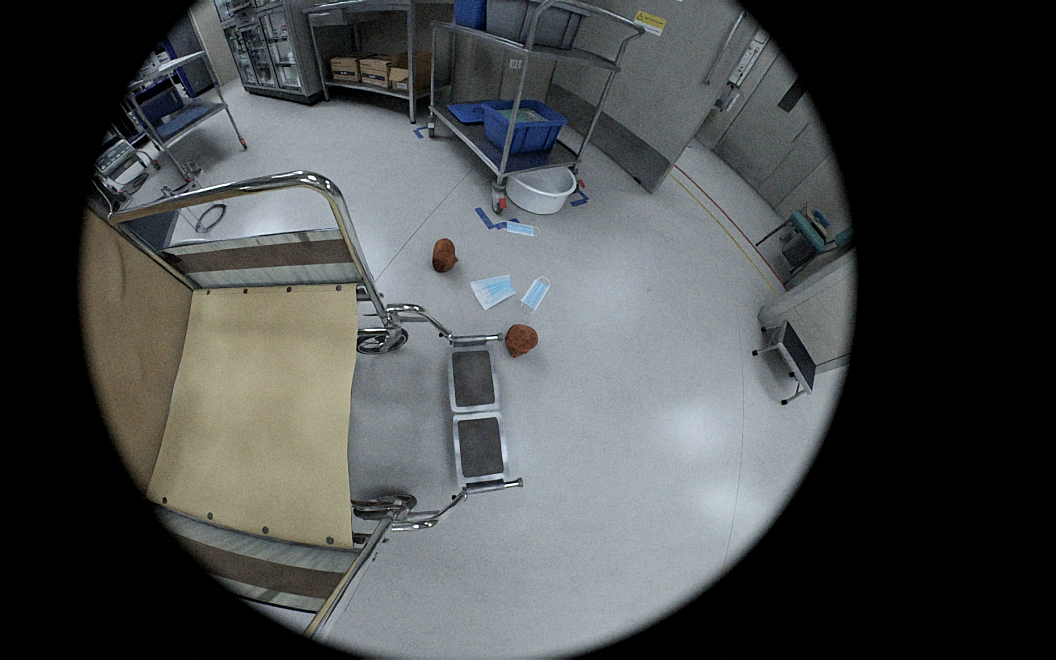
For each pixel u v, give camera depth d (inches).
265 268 16.94
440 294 41.93
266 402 14.42
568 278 45.90
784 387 35.50
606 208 58.39
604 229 54.13
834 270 25.92
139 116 42.56
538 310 41.96
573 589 19.53
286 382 15.48
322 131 68.30
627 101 58.37
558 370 36.88
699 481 26.83
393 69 61.95
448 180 57.25
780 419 31.41
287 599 5.01
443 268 42.00
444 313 40.27
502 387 35.04
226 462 11.16
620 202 60.76
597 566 21.21
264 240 14.40
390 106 79.26
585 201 58.59
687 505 24.90
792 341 33.53
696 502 24.96
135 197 49.96
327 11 48.87
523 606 18.42
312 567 7.76
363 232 47.28
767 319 43.26
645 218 58.85
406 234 47.80
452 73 70.38
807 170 64.56
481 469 25.04
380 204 51.54
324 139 65.49
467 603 18.59
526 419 32.82
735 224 67.84
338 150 62.17
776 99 64.64
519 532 24.36
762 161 85.30
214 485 9.87
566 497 27.00
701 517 23.44
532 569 21.44
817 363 31.16
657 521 24.10
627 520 24.67
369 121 72.12
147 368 11.16
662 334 41.34
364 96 84.94
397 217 49.91
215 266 15.63
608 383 36.10
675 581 18.26
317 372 16.18
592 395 35.01
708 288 48.90
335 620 4.26
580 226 53.58
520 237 49.91
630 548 22.25
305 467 12.48
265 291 17.49
